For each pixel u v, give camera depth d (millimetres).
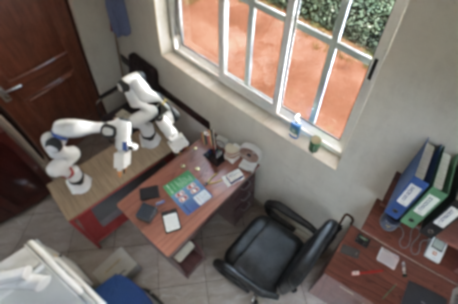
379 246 1977
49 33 1850
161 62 2230
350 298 1812
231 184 2035
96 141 2633
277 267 1871
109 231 1963
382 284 1775
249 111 1994
